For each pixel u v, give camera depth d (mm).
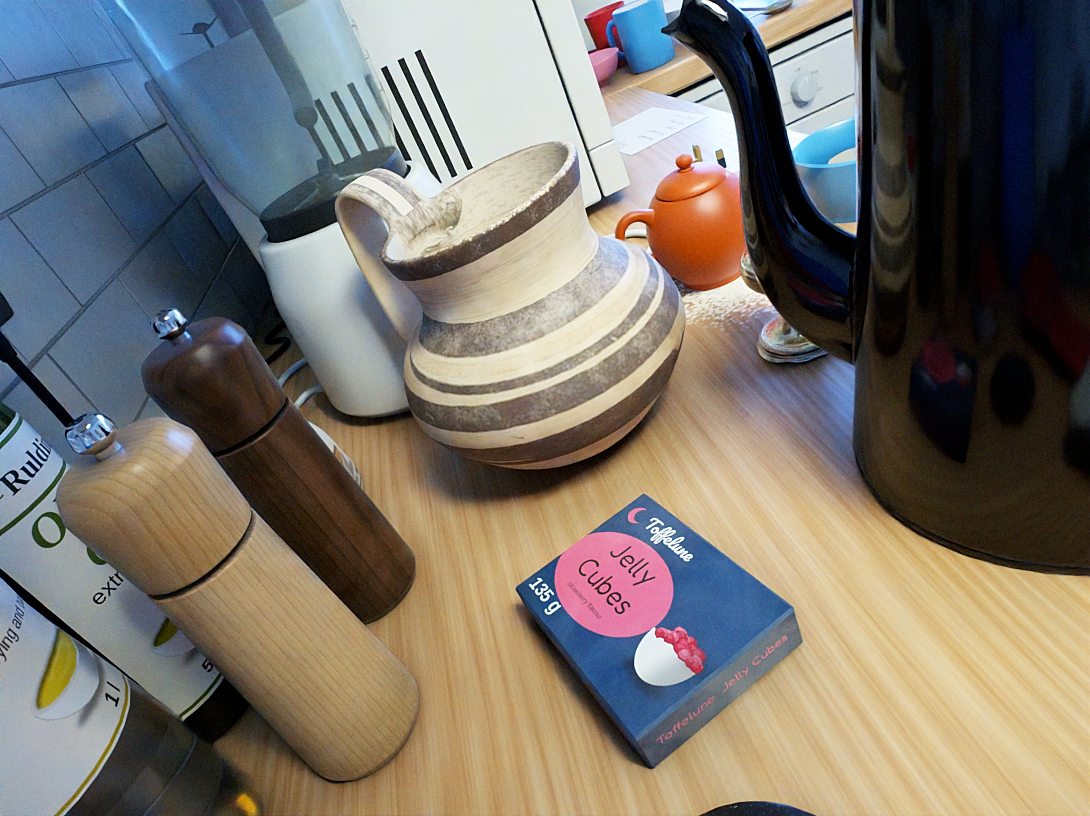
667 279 367
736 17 250
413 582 372
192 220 789
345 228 397
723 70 260
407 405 502
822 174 480
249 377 294
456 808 262
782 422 360
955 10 175
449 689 308
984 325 213
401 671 301
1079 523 230
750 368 406
